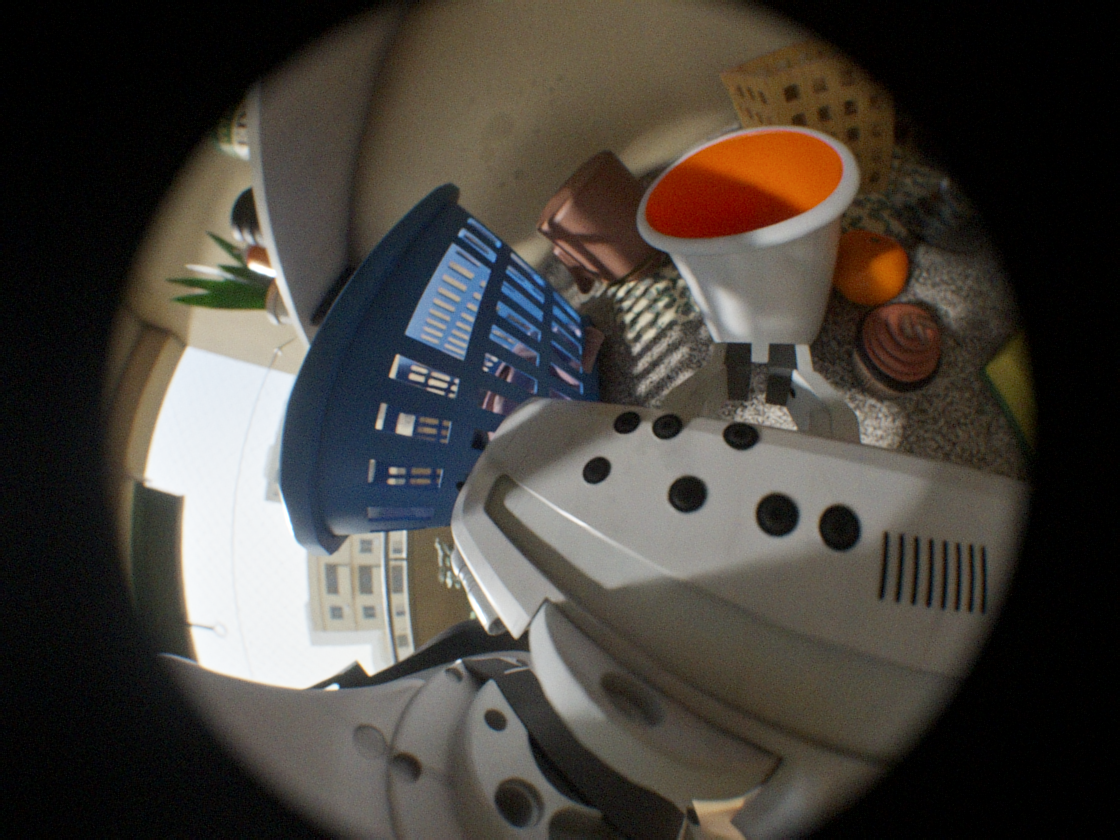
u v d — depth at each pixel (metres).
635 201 0.149
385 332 0.097
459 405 0.132
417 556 0.811
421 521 0.128
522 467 0.074
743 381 0.063
